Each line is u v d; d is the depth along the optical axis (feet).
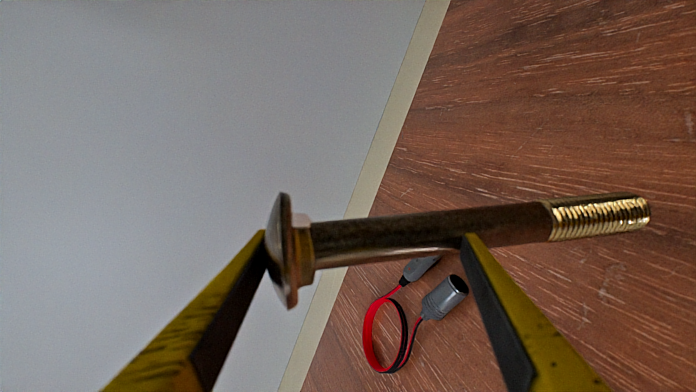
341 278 1.589
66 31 1.131
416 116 1.421
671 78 0.621
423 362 0.959
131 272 1.397
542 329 0.227
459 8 1.376
